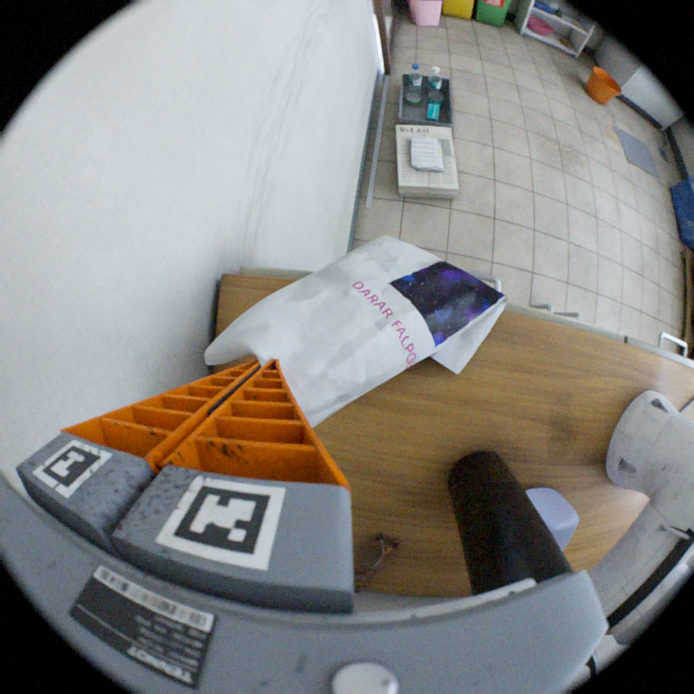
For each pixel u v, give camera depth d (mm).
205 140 214
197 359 305
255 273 309
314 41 310
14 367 78
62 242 105
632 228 815
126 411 69
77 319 135
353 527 314
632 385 228
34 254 83
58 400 119
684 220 609
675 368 203
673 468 117
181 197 217
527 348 256
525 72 783
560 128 824
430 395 279
